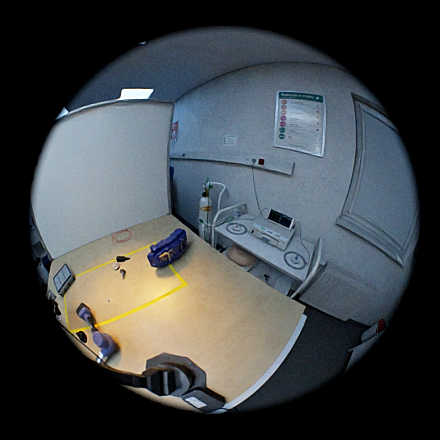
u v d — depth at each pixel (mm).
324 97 382
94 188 498
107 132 401
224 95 977
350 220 695
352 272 642
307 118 602
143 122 562
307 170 796
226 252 1145
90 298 249
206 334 315
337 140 519
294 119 680
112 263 492
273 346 262
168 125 714
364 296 429
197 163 1670
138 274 493
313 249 806
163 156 824
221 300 461
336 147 551
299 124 675
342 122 408
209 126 1303
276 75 513
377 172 364
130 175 690
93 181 474
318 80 298
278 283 902
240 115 988
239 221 1094
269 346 265
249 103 862
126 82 464
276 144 887
